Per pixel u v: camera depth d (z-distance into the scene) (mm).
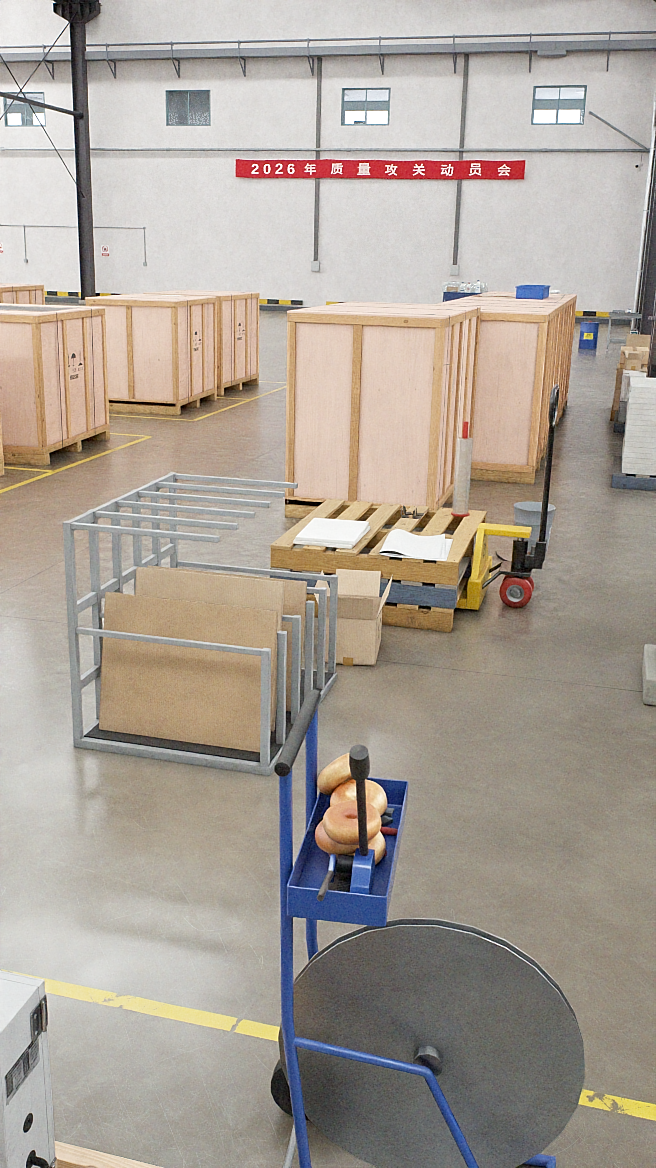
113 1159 2073
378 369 7397
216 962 2930
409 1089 2125
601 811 3786
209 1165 2280
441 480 7900
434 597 5528
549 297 12476
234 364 14680
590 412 13685
